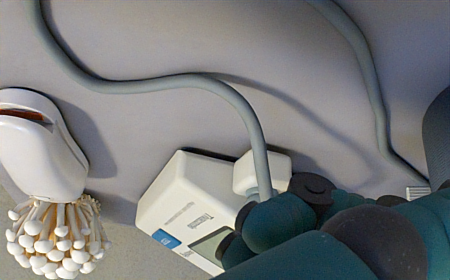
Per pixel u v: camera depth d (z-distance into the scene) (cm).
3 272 44.3
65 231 32.8
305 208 8.3
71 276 36.6
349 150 26.1
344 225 5.4
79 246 33.9
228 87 18.6
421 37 15.9
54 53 17.5
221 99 21.6
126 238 50.7
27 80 20.8
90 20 16.4
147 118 24.0
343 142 25.2
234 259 8.6
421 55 16.9
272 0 14.9
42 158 22.5
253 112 18.6
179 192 26.5
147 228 36.0
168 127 24.8
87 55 18.6
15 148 21.4
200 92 21.1
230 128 24.4
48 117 21.9
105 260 48.7
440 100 19.1
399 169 26.9
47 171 23.8
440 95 19.3
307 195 8.5
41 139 21.4
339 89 19.9
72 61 19.1
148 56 18.5
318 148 26.2
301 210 8.3
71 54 18.6
